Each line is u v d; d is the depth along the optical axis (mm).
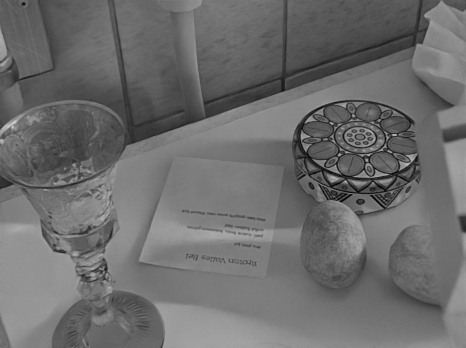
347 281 426
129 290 447
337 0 645
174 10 499
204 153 540
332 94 589
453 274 123
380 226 480
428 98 582
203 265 459
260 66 648
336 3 647
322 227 419
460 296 121
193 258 463
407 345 412
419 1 697
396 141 481
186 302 439
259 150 540
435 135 147
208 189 508
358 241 417
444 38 588
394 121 497
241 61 634
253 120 567
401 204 495
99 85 579
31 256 469
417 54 576
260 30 623
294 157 486
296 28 642
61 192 305
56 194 306
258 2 604
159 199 505
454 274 122
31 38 511
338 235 413
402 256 411
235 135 554
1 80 472
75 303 440
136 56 579
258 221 485
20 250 474
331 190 465
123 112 606
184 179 516
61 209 318
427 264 402
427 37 591
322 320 426
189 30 521
